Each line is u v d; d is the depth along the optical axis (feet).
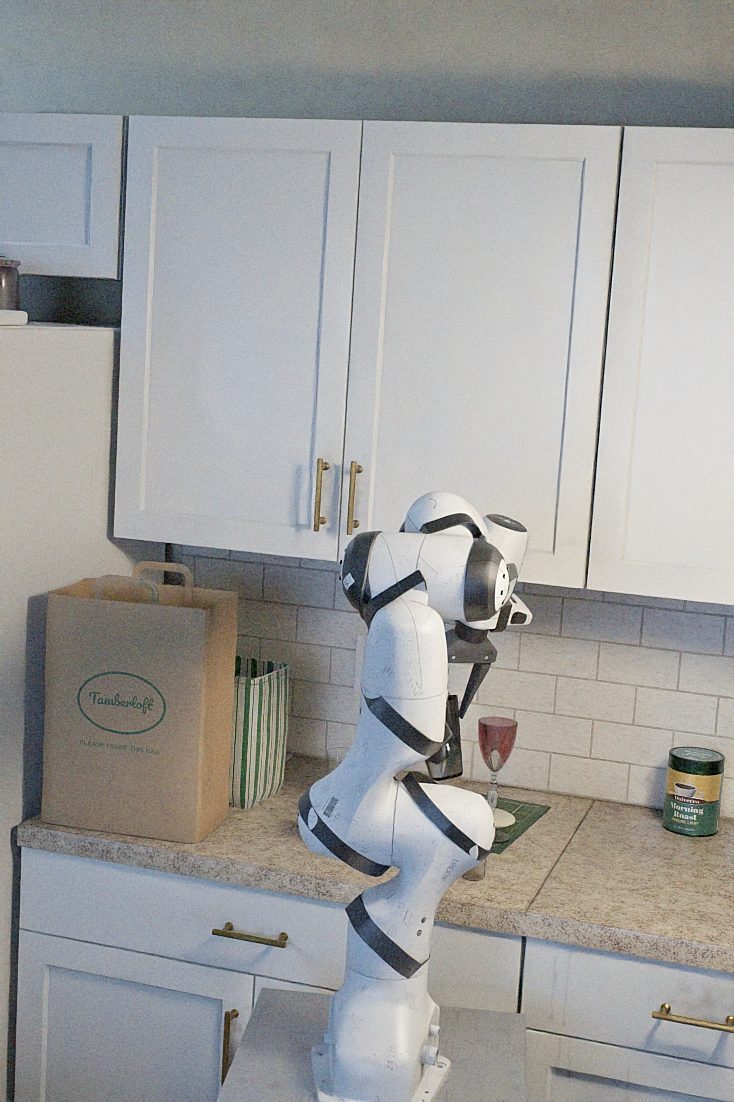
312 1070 6.828
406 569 6.595
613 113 9.366
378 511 9.022
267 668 9.647
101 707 8.643
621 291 8.419
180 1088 8.741
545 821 9.402
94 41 10.332
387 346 8.884
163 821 8.640
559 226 8.504
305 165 8.901
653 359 8.437
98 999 8.833
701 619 9.549
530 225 8.552
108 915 8.716
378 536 6.733
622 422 8.504
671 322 8.384
